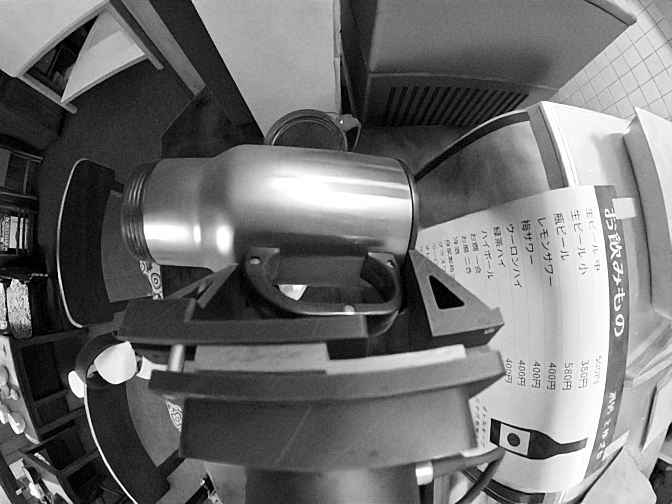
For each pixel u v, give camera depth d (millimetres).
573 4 170
